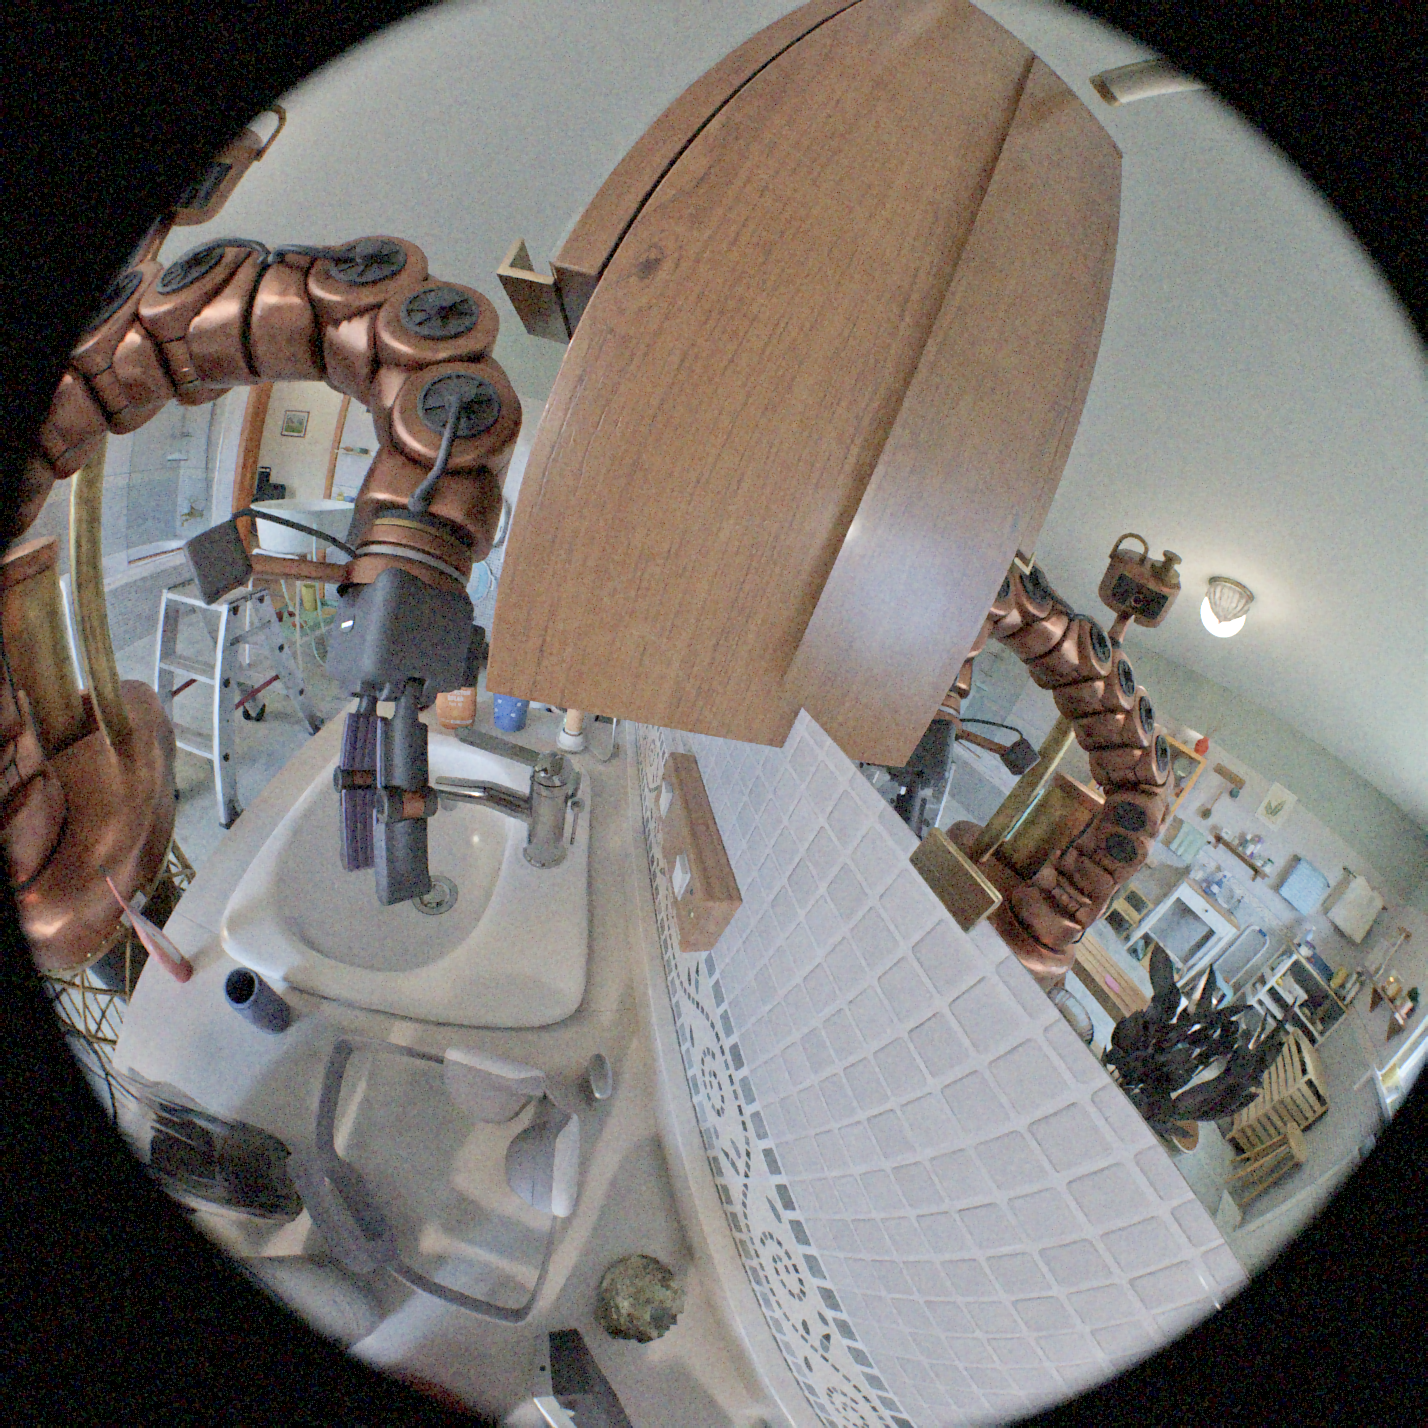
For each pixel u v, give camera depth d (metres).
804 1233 0.069
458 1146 0.112
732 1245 0.090
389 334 0.081
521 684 0.131
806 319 0.097
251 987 0.085
